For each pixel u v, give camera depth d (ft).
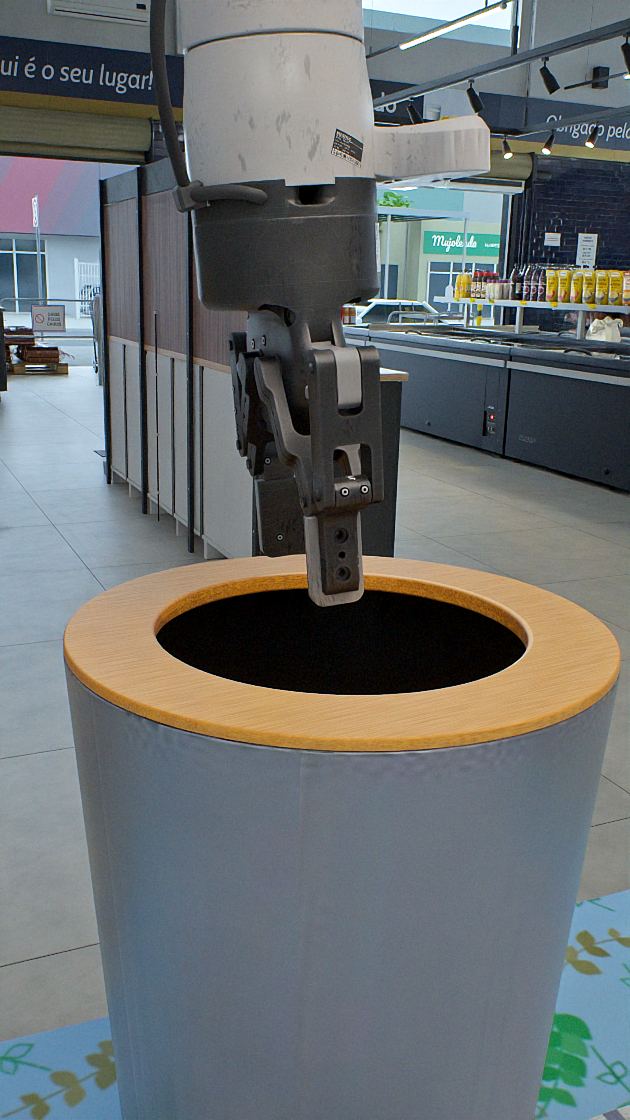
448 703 1.239
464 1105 1.369
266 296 1.254
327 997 1.253
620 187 55.011
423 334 30.457
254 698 1.240
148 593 1.652
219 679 1.297
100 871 1.414
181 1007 1.334
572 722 1.250
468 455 24.965
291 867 1.195
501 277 53.914
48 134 41.638
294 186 1.221
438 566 1.856
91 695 1.293
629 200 55.464
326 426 1.199
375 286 1.322
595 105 52.925
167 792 1.228
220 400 13.859
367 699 1.245
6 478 20.647
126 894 1.350
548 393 22.508
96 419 29.372
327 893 1.202
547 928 1.369
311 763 1.146
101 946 1.513
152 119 42.975
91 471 21.624
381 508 13.377
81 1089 1.930
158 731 1.206
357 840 1.177
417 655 1.928
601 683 1.314
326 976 1.242
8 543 15.717
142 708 1.216
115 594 1.642
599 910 2.530
